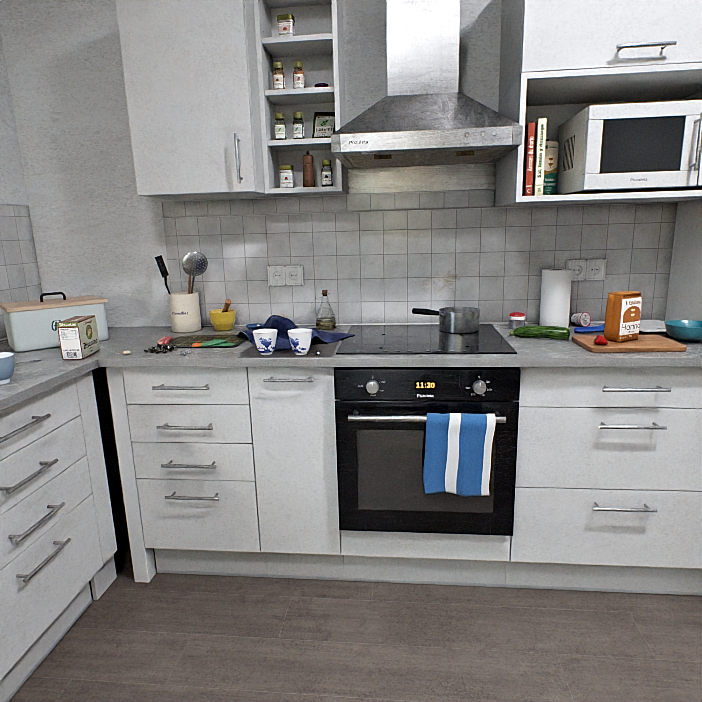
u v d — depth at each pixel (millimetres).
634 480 1737
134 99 1866
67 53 2172
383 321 2282
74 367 1679
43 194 2317
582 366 1631
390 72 1850
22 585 1492
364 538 1887
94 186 2286
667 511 1750
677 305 2064
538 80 1670
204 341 2014
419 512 1798
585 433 1718
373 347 1819
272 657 1653
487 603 1863
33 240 2356
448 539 1854
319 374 1765
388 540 1879
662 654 1623
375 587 1963
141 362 1777
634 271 2132
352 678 1567
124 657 1669
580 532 1798
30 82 2214
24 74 2209
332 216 2204
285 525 1907
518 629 1739
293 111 2116
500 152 1815
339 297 2278
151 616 1845
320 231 2223
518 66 1685
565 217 2113
